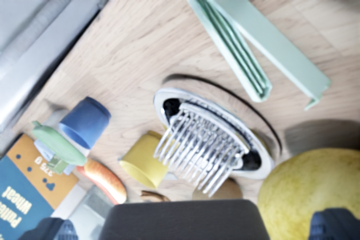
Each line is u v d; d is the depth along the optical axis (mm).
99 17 370
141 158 489
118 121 564
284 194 264
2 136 1278
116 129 599
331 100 265
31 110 862
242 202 92
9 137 1283
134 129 549
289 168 272
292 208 256
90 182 1123
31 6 666
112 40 387
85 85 533
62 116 661
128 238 81
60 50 676
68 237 165
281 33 245
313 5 216
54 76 584
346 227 136
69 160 715
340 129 282
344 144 292
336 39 224
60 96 644
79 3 688
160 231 83
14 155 1137
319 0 211
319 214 151
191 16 286
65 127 574
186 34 306
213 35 260
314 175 254
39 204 1152
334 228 138
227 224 83
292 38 243
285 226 263
